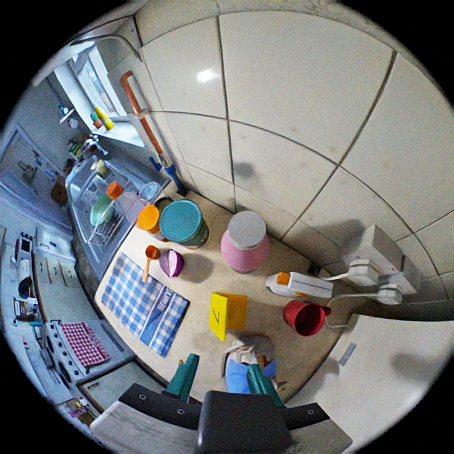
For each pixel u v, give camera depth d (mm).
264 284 379
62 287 795
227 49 65
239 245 164
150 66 98
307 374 262
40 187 1124
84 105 402
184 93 143
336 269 332
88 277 1286
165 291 379
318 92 73
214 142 220
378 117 53
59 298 650
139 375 734
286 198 242
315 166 151
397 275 122
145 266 378
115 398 298
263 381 76
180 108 176
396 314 248
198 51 72
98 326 847
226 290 380
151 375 870
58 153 740
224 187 345
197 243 372
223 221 449
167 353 313
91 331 680
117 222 486
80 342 470
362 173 110
